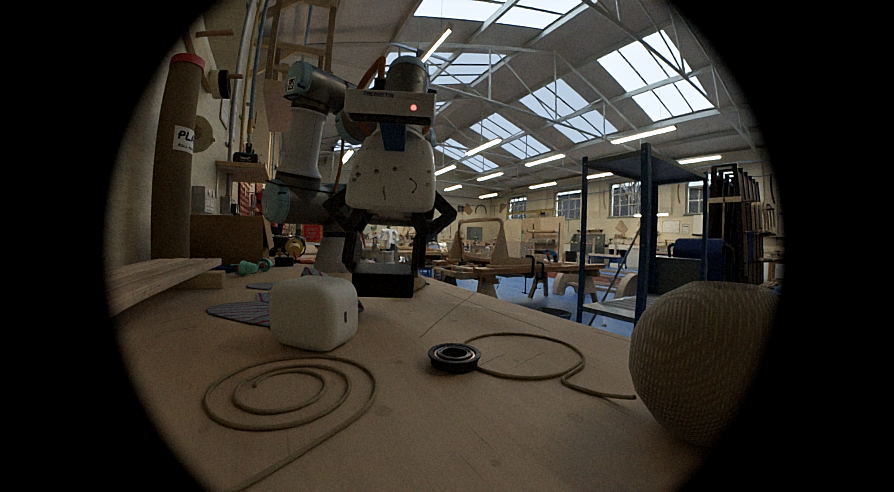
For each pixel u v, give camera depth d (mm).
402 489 90
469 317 309
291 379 162
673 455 98
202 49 736
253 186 2509
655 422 122
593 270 4095
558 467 100
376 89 290
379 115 286
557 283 5278
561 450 109
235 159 1219
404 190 326
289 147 561
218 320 262
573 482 92
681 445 103
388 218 358
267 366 176
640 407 136
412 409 139
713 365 85
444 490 90
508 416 134
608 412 134
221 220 672
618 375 174
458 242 4235
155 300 316
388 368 184
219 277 417
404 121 295
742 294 93
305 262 791
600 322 3469
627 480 89
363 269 291
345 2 3629
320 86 541
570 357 205
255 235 711
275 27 1862
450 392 156
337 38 4702
